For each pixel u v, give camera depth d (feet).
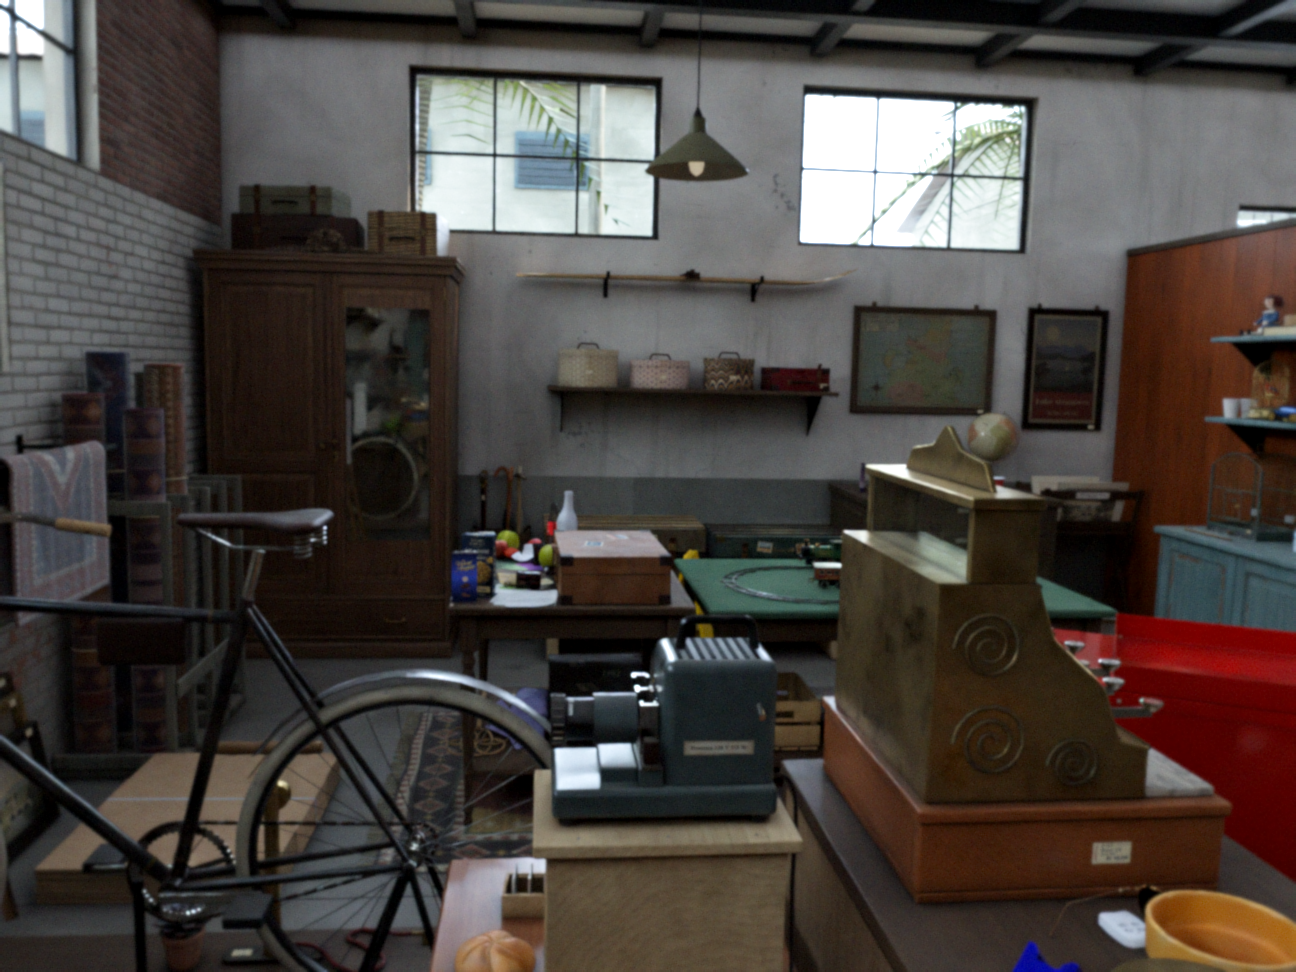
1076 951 3.878
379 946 6.480
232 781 11.571
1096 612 11.703
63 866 9.538
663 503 19.967
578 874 3.773
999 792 4.237
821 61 19.316
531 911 5.032
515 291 19.245
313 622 17.610
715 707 3.889
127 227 14.390
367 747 13.627
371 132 18.678
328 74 18.494
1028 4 17.075
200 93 17.314
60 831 10.976
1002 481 18.217
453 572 10.973
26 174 11.529
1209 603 15.414
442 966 4.604
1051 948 3.896
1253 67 20.004
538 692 12.849
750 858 3.831
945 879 4.204
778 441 20.051
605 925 3.805
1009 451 19.521
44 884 9.498
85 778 12.369
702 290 19.580
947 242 20.198
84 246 13.031
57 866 9.535
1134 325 20.062
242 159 18.514
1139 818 4.261
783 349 19.858
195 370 17.281
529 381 19.456
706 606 11.536
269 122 18.488
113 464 12.827
